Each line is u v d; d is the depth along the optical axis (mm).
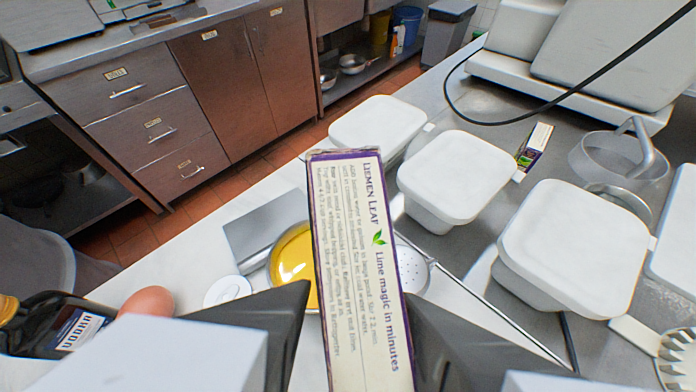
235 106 1416
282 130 1761
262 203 459
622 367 292
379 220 84
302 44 1493
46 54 913
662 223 389
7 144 927
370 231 83
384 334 76
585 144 504
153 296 314
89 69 932
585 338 310
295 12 1355
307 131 1955
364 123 446
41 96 922
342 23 1672
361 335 75
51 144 1430
